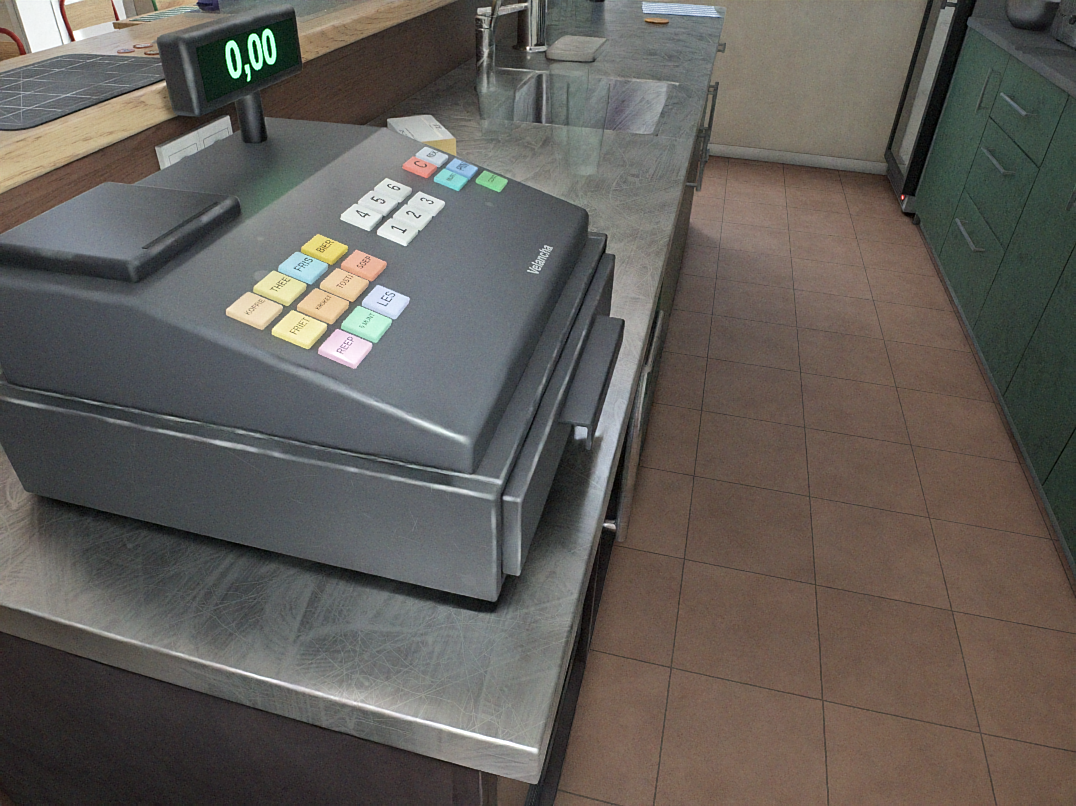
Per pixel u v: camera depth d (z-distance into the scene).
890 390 2.290
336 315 0.468
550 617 0.486
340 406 0.433
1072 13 2.373
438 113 1.462
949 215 2.852
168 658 0.459
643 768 1.305
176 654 0.455
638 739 1.350
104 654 0.481
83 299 0.436
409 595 0.498
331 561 0.505
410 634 0.472
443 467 0.442
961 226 2.591
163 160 0.877
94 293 0.435
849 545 1.754
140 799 0.671
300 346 0.441
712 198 3.597
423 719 0.425
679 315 2.642
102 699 0.553
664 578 1.663
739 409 2.190
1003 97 2.355
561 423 0.556
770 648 1.516
